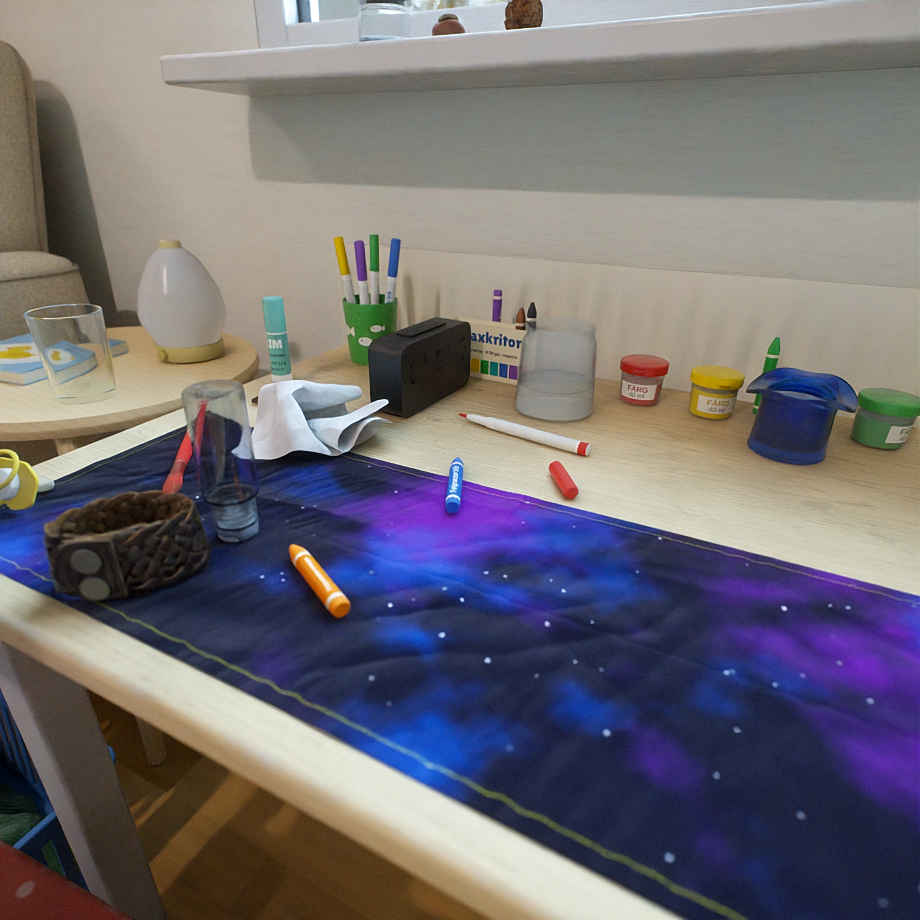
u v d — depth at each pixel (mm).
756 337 630
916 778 241
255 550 373
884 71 549
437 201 790
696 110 623
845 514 424
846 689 281
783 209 623
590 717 264
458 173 763
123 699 283
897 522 416
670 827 221
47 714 459
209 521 402
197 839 724
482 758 245
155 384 705
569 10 640
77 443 631
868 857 214
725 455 508
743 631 315
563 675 285
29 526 394
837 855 214
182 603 328
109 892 555
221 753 258
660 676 286
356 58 618
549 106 685
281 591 338
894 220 586
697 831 220
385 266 794
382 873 692
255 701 271
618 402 619
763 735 257
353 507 421
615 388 657
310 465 478
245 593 336
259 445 498
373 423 533
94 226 1114
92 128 1020
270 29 803
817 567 368
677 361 674
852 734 259
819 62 514
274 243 940
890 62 515
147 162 994
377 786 235
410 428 550
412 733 255
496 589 341
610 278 668
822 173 597
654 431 552
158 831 733
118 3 897
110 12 910
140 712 280
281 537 386
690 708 270
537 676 284
